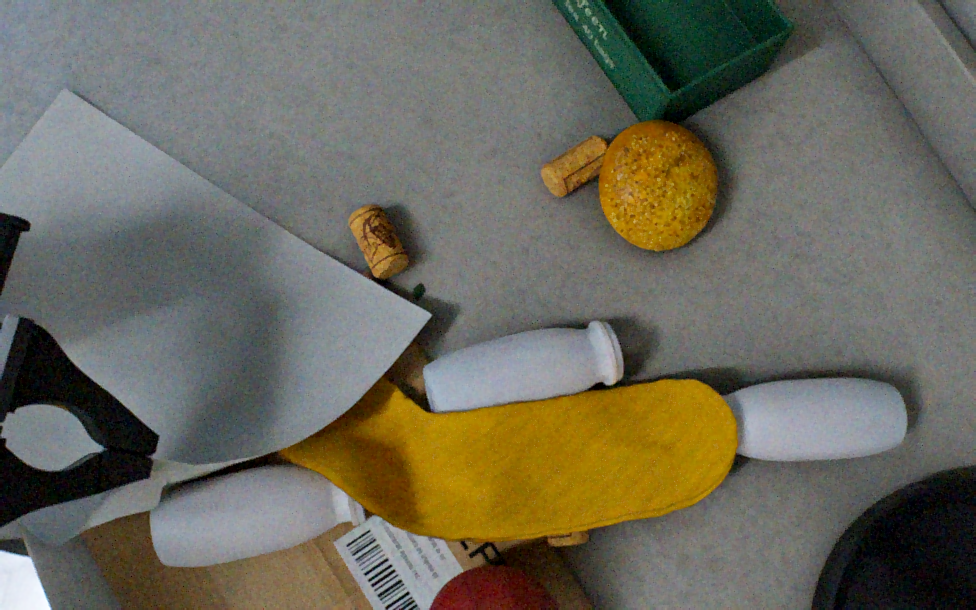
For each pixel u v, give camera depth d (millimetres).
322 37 511
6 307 464
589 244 481
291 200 484
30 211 478
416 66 507
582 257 479
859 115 505
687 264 479
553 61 510
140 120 495
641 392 445
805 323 472
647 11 502
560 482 422
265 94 500
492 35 513
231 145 492
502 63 509
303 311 458
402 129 497
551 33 515
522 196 488
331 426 439
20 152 486
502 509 414
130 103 497
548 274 476
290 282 467
